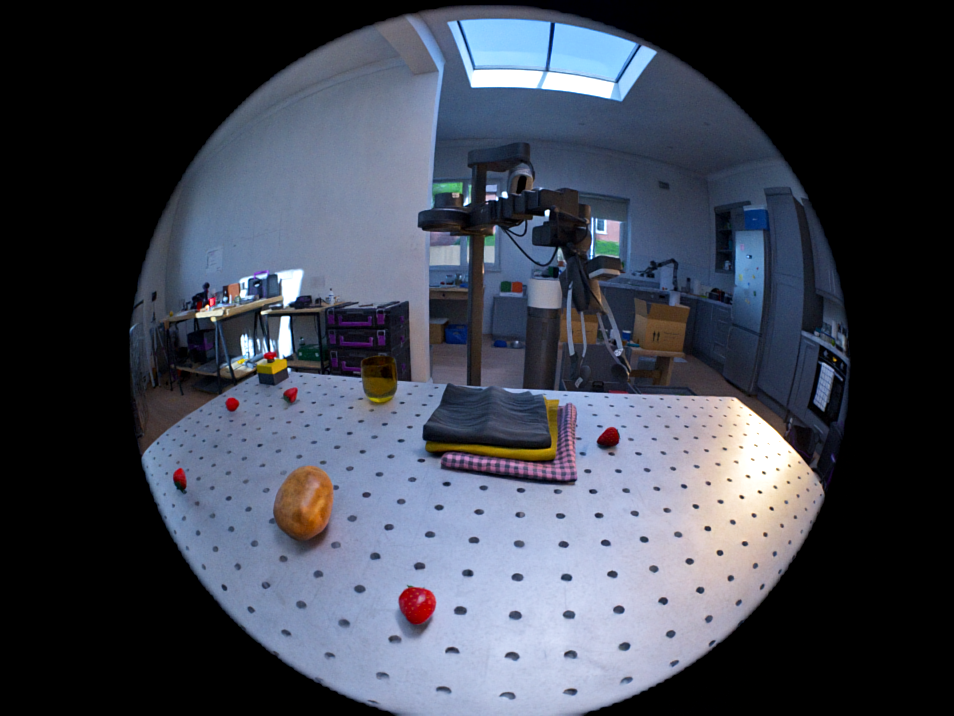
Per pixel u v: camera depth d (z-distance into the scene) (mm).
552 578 269
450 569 281
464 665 167
